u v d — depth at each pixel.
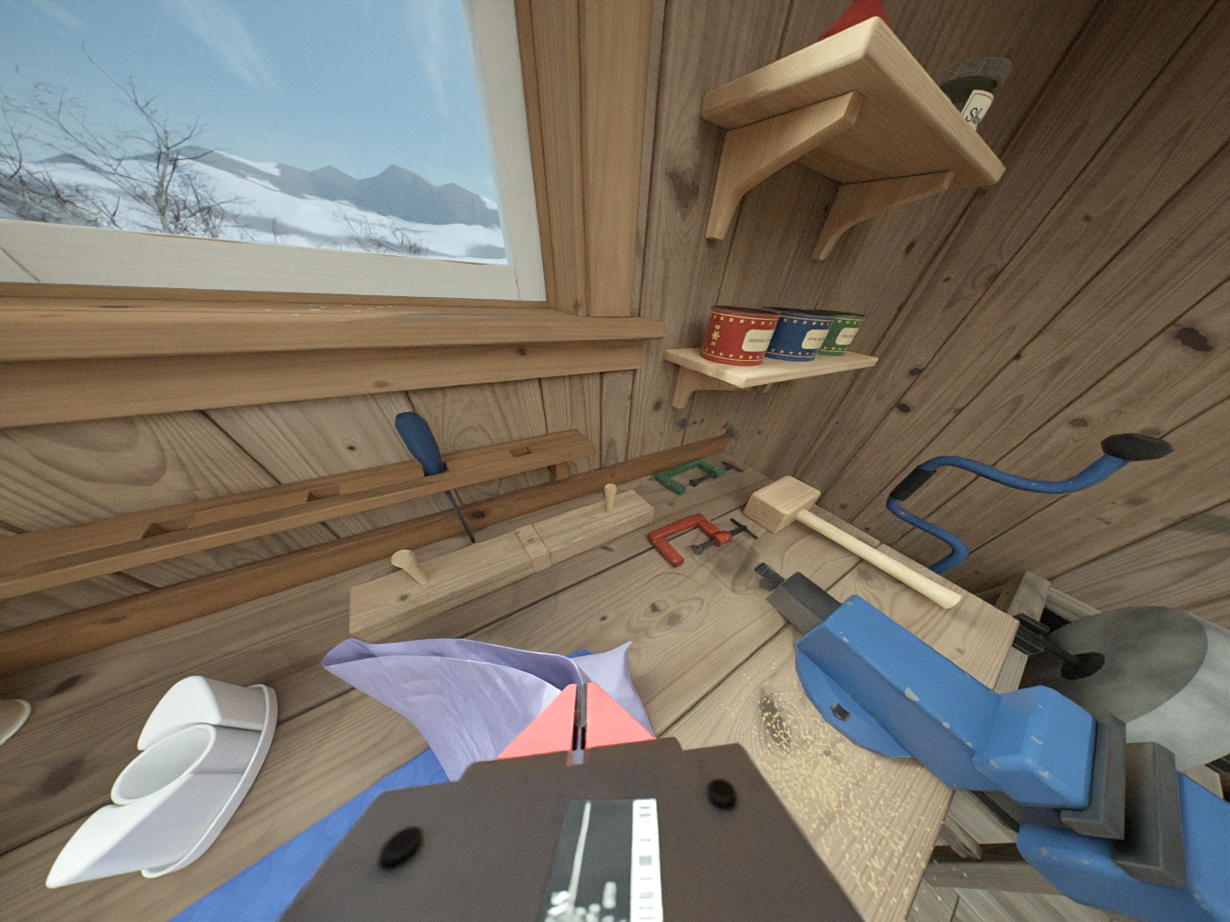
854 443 1.079
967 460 0.603
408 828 0.056
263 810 0.233
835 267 0.586
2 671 0.281
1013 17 0.444
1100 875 0.191
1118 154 0.547
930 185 0.395
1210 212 0.504
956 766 0.250
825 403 1.002
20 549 0.233
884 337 0.907
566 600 0.401
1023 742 0.214
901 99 0.254
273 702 0.282
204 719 0.232
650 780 0.069
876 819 0.256
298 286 0.292
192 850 0.207
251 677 0.303
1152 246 0.551
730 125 0.323
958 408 0.831
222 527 0.266
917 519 0.709
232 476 0.298
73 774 0.241
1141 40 0.501
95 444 0.240
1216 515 0.591
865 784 0.274
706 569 0.463
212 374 0.239
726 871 0.050
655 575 0.446
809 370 0.460
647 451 0.638
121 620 0.306
